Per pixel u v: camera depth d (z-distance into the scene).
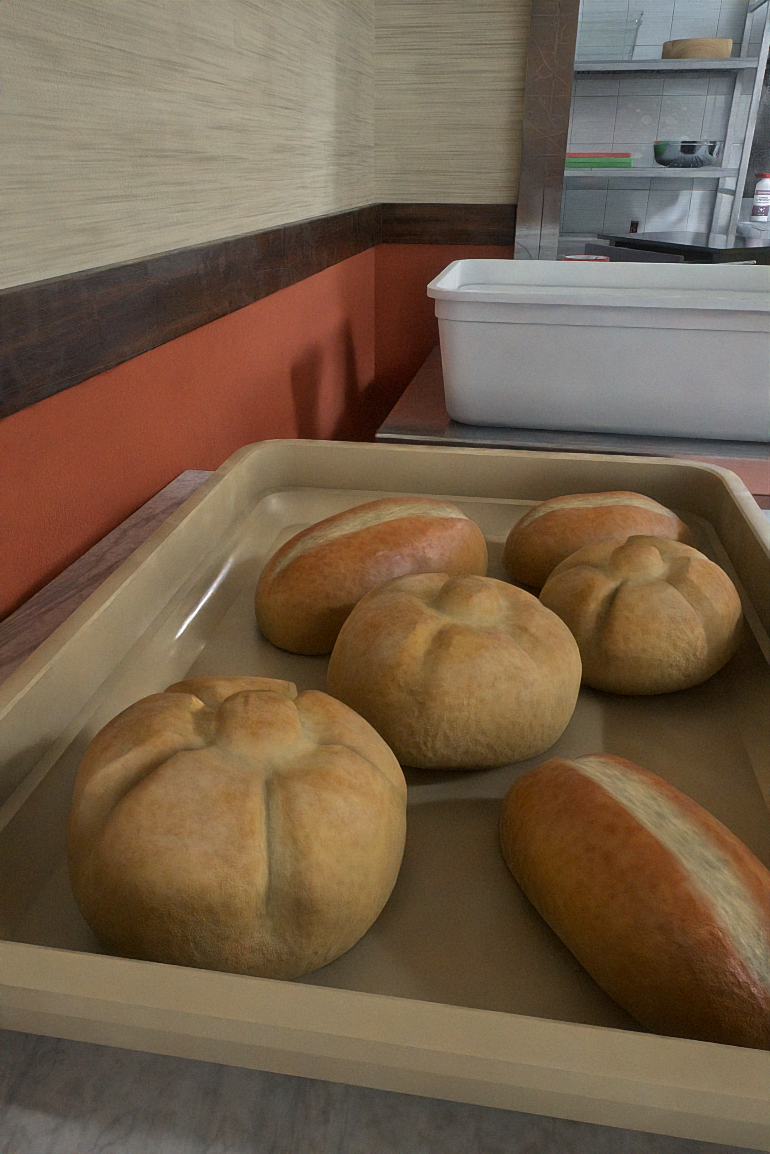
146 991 0.182
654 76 3.842
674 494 0.507
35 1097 0.211
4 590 0.434
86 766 0.238
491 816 0.296
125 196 0.519
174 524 0.413
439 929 0.252
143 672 0.361
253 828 0.217
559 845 0.239
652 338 0.790
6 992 0.185
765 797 0.304
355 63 1.047
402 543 0.394
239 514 0.501
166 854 0.213
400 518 0.404
